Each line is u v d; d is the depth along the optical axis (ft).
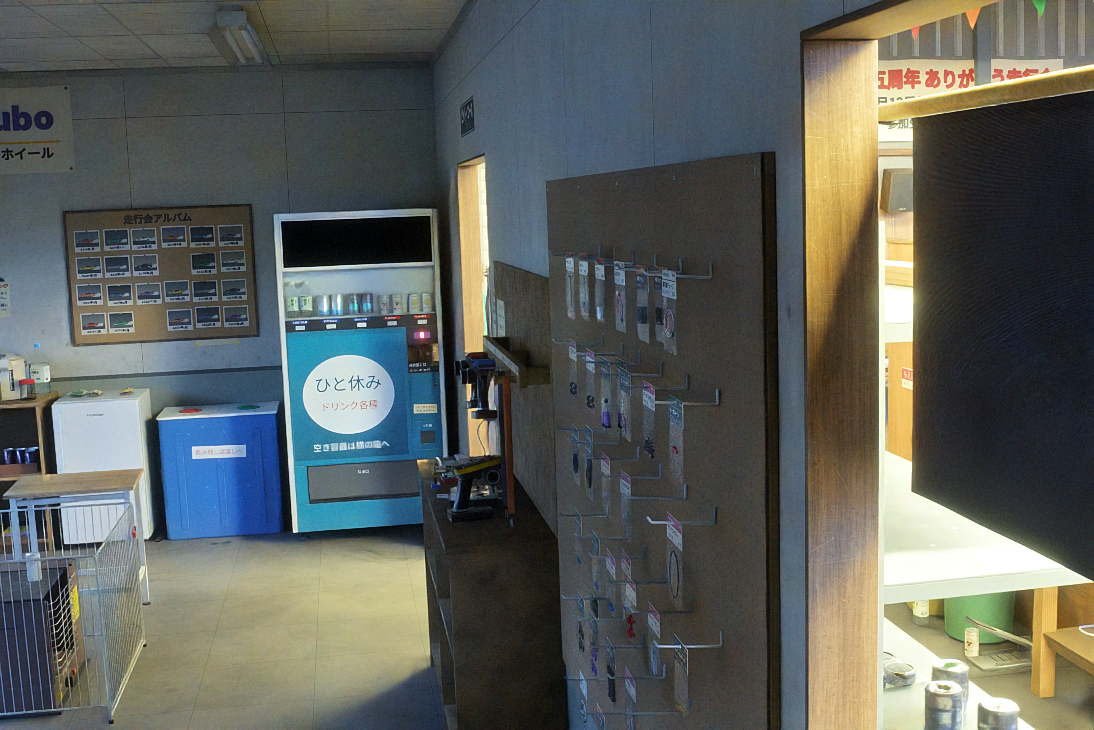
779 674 5.883
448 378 24.391
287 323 21.754
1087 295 4.059
